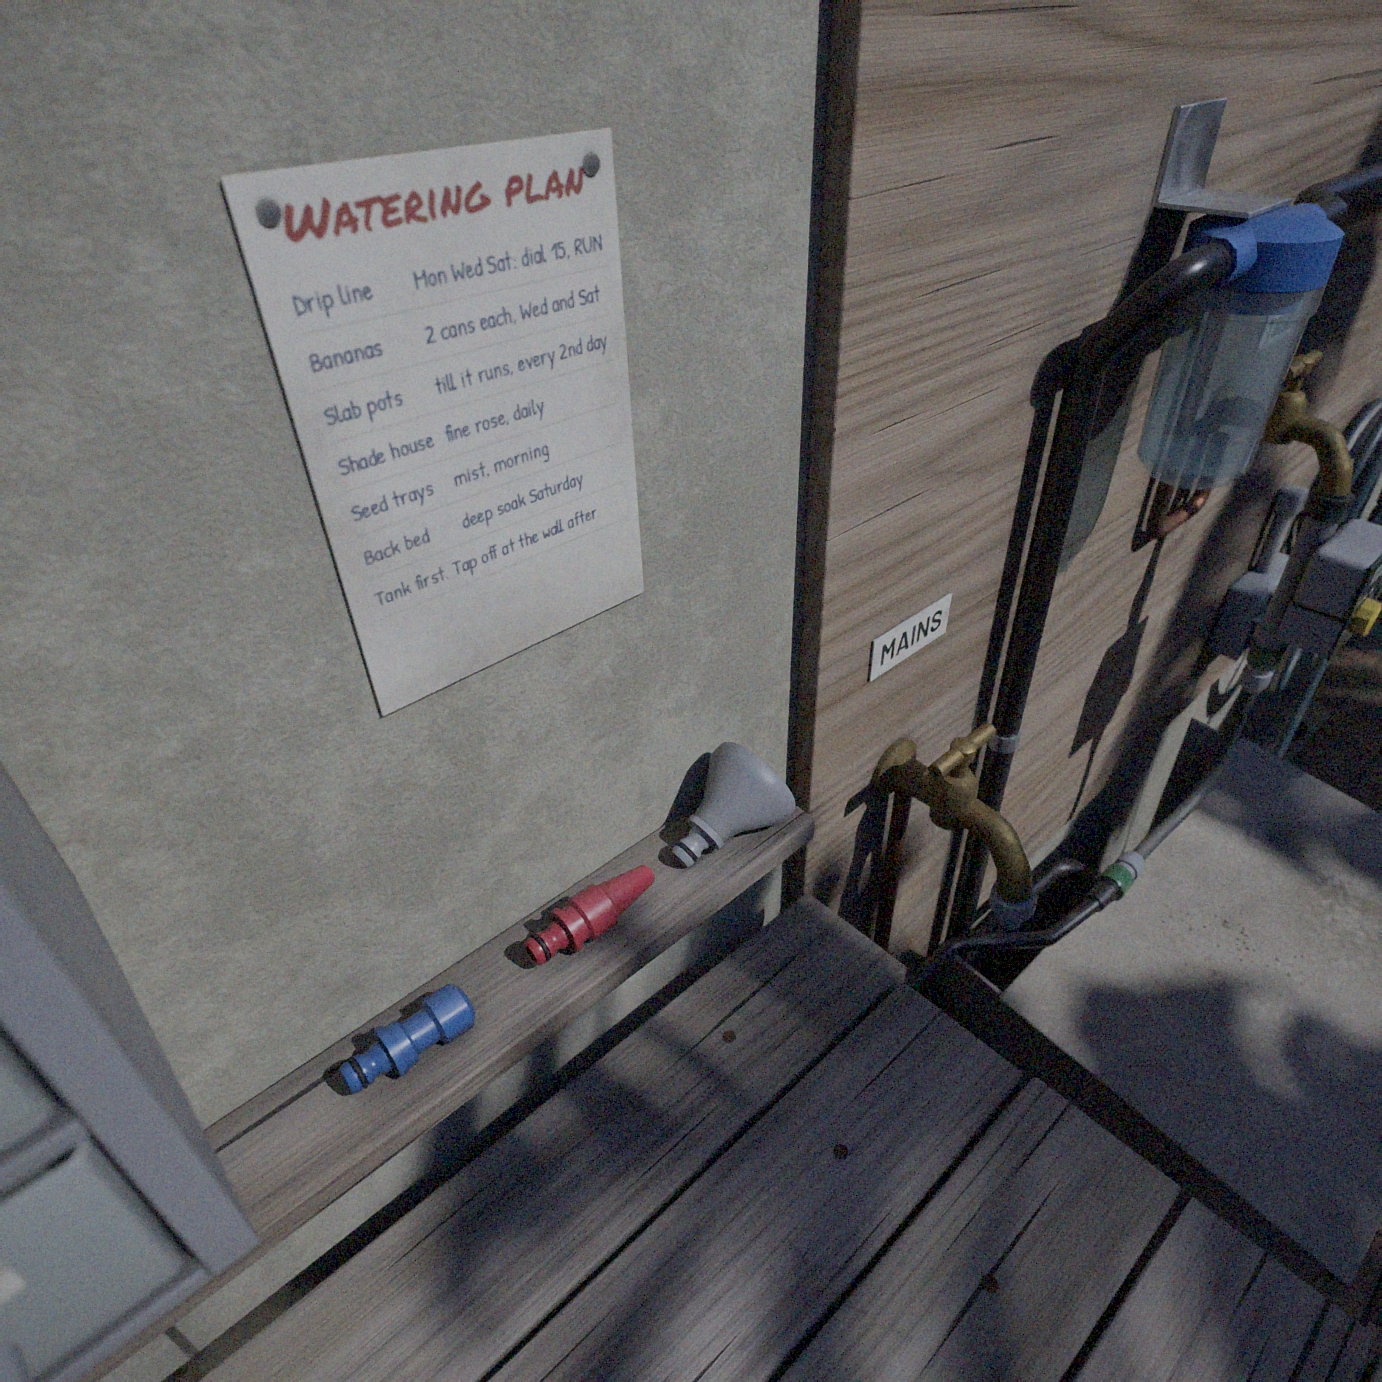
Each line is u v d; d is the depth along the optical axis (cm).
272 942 41.9
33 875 20.8
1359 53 76.9
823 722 64.0
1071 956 99.6
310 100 28.6
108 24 24.7
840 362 48.5
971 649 75.6
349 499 34.9
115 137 25.8
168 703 33.8
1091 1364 46.3
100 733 32.6
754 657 58.2
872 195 44.7
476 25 31.0
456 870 48.1
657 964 66.7
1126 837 157.2
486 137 32.8
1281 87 69.8
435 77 30.8
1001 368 59.8
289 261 30.0
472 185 32.9
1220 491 102.9
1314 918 105.3
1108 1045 92.2
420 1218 52.5
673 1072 59.3
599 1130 56.3
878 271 47.4
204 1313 49.6
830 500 53.3
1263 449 107.2
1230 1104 88.5
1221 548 113.1
